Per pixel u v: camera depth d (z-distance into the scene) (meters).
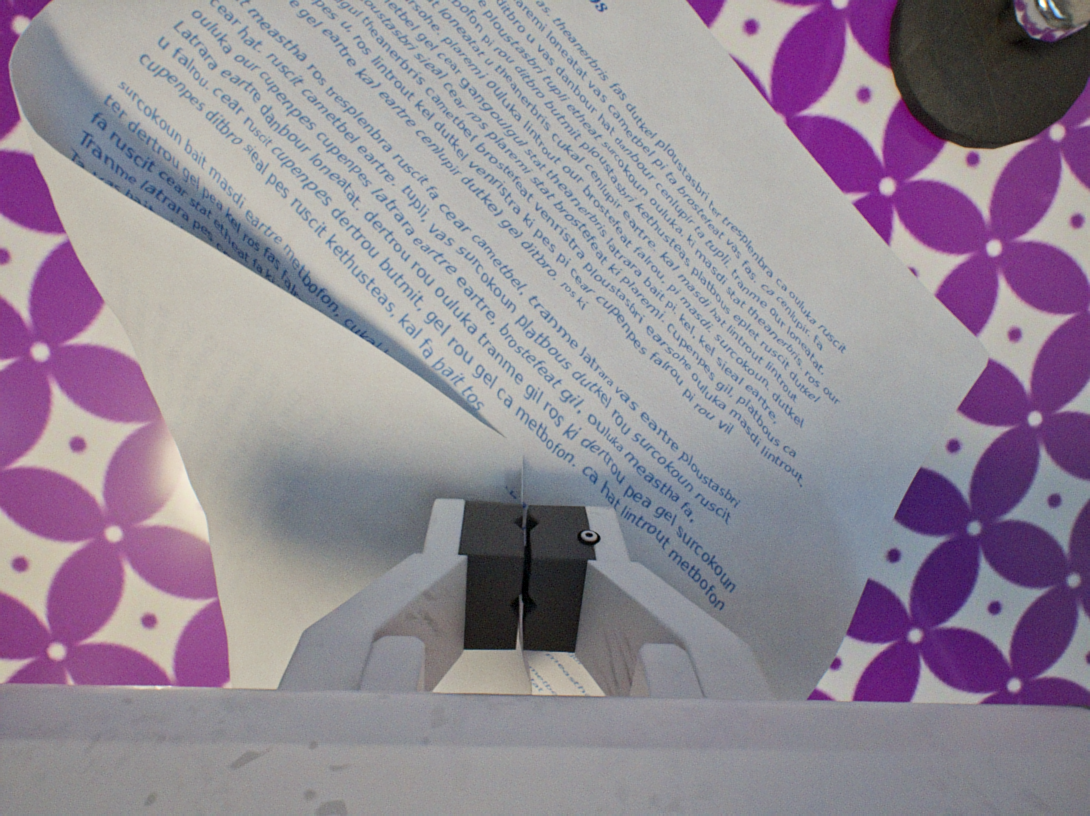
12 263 0.152
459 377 0.116
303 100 0.122
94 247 0.109
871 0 0.160
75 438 0.156
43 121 0.114
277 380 0.114
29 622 0.160
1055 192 0.168
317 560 0.130
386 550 0.126
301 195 0.117
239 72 0.121
